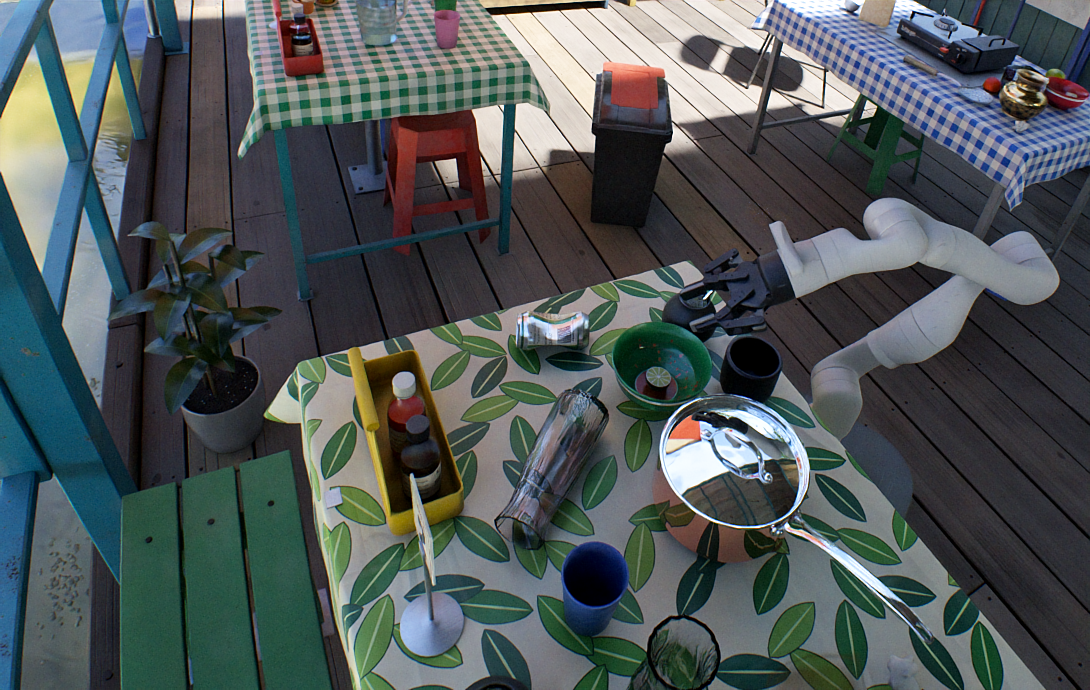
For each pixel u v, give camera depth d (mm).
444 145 2211
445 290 2218
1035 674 1437
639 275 1322
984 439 1996
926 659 796
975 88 2299
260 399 1635
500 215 2323
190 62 3235
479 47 2064
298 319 2021
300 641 962
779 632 808
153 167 2504
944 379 2181
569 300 1240
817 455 1034
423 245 2381
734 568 870
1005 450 1968
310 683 918
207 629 950
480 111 3190
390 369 1027
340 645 1323
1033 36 4165
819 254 991
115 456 1143
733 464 887
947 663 794
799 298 2426
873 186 3041
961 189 3203
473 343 1126
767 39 4147
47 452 1016
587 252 2473
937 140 2228
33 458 997
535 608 796
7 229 854
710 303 1163
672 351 1137
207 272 1471
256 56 1833
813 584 864
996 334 2389
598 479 953
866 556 904
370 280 2213
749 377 1043
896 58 2467
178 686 879
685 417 953
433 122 2215
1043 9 4003
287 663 934
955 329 1199
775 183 3024
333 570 809
